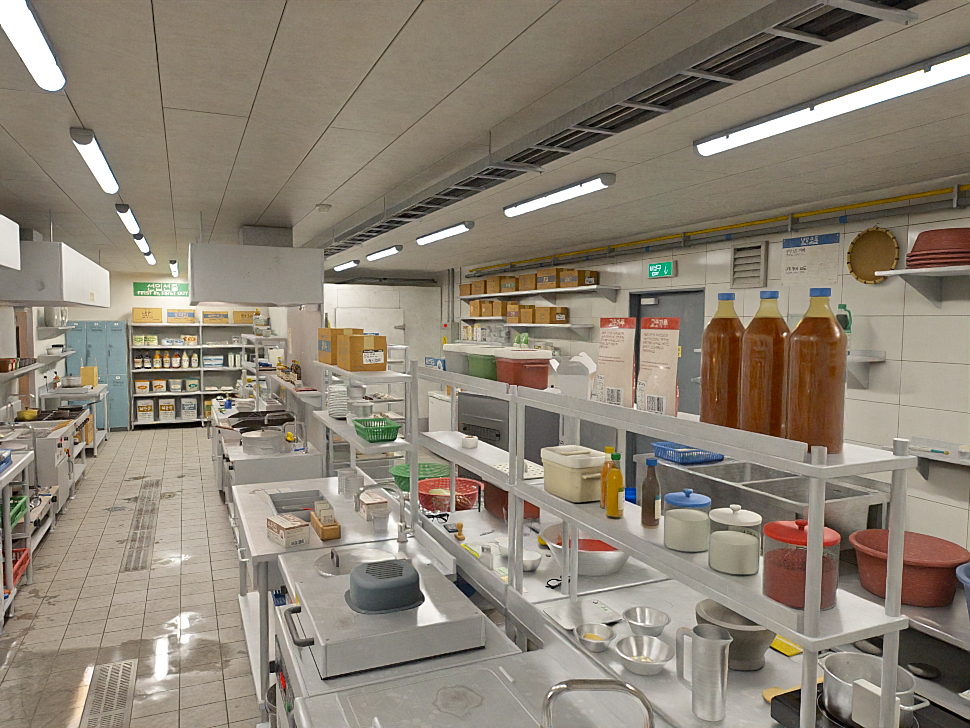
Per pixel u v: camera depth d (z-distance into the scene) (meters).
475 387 2.572
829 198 4.241
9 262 3.674
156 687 3.391
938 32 1.814
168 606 4.346
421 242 6.302
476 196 4.252
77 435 8.924
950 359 3.626
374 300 10.284
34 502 5.225
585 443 6.288
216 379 12.000
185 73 2.154
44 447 5.844
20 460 4.373
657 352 1.755
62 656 3.696
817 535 1.200
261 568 2.881
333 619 2.020
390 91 2.308
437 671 1.906
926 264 3.364
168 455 9.145
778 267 4.659
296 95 2.358
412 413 3.077
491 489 3.444
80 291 5.608
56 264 4.802
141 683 3.427
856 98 2.215
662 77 1.816
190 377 11.830
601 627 2.104
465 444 2.987
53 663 3.623
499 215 5.010
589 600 2.354
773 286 4.702
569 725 1.656
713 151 2.848
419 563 2.752
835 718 1.580
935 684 3.219
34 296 4.763
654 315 6.056
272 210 4.848
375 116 2.593
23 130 2.818
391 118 2.617
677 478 4.568
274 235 5.699
